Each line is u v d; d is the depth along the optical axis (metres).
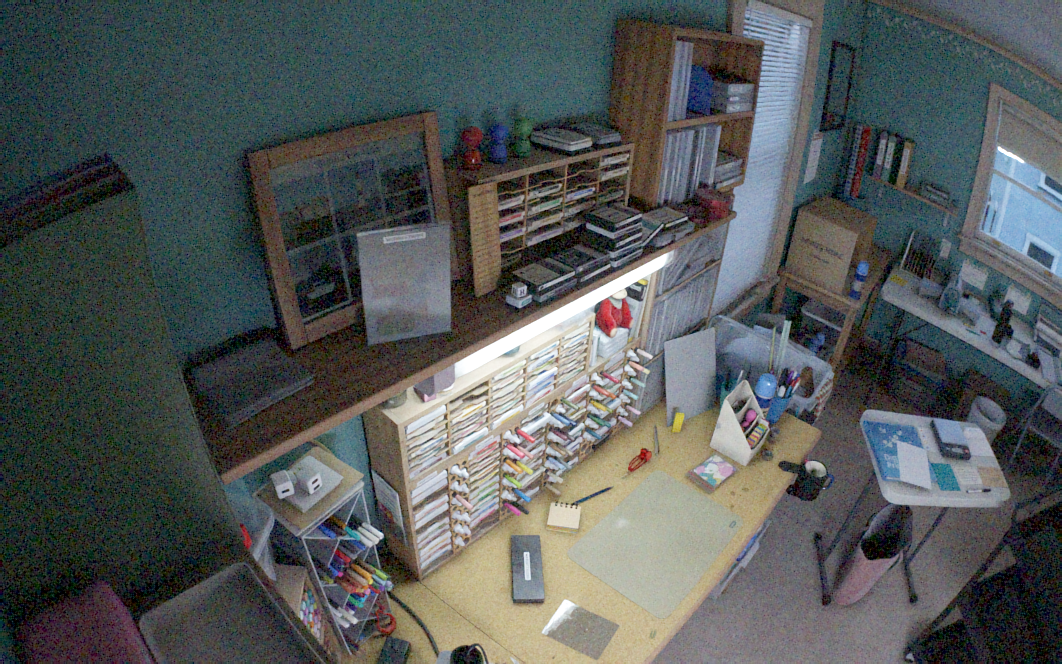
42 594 0.262
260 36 0.657
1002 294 2.551
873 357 3.570
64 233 0.228
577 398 1.463
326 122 0.806
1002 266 2.686
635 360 1.592
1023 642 1.186
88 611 0.256
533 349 1.219
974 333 2.455
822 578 2.086
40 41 0.397
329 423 0.731
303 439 0.707
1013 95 2.179
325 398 0.761
